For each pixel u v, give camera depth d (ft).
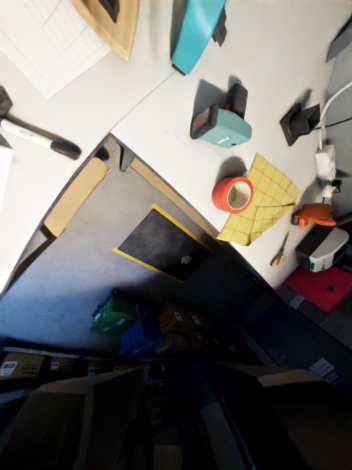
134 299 4.918
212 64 0.712
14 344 4.535
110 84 0.629
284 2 0.709
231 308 8.717
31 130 0.613
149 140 0.843
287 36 0.775
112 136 0.801
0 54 0.486
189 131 0.888
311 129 0.978
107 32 0.508
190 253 5.276
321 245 1.851
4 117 0.551
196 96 0.788
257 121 0.991
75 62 0.542
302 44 0.825
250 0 0.655
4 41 0.478
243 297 8.579
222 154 1.038
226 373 0.232
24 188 0.727
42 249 2.360
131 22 0.518
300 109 1.013
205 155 1.001
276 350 6.826
